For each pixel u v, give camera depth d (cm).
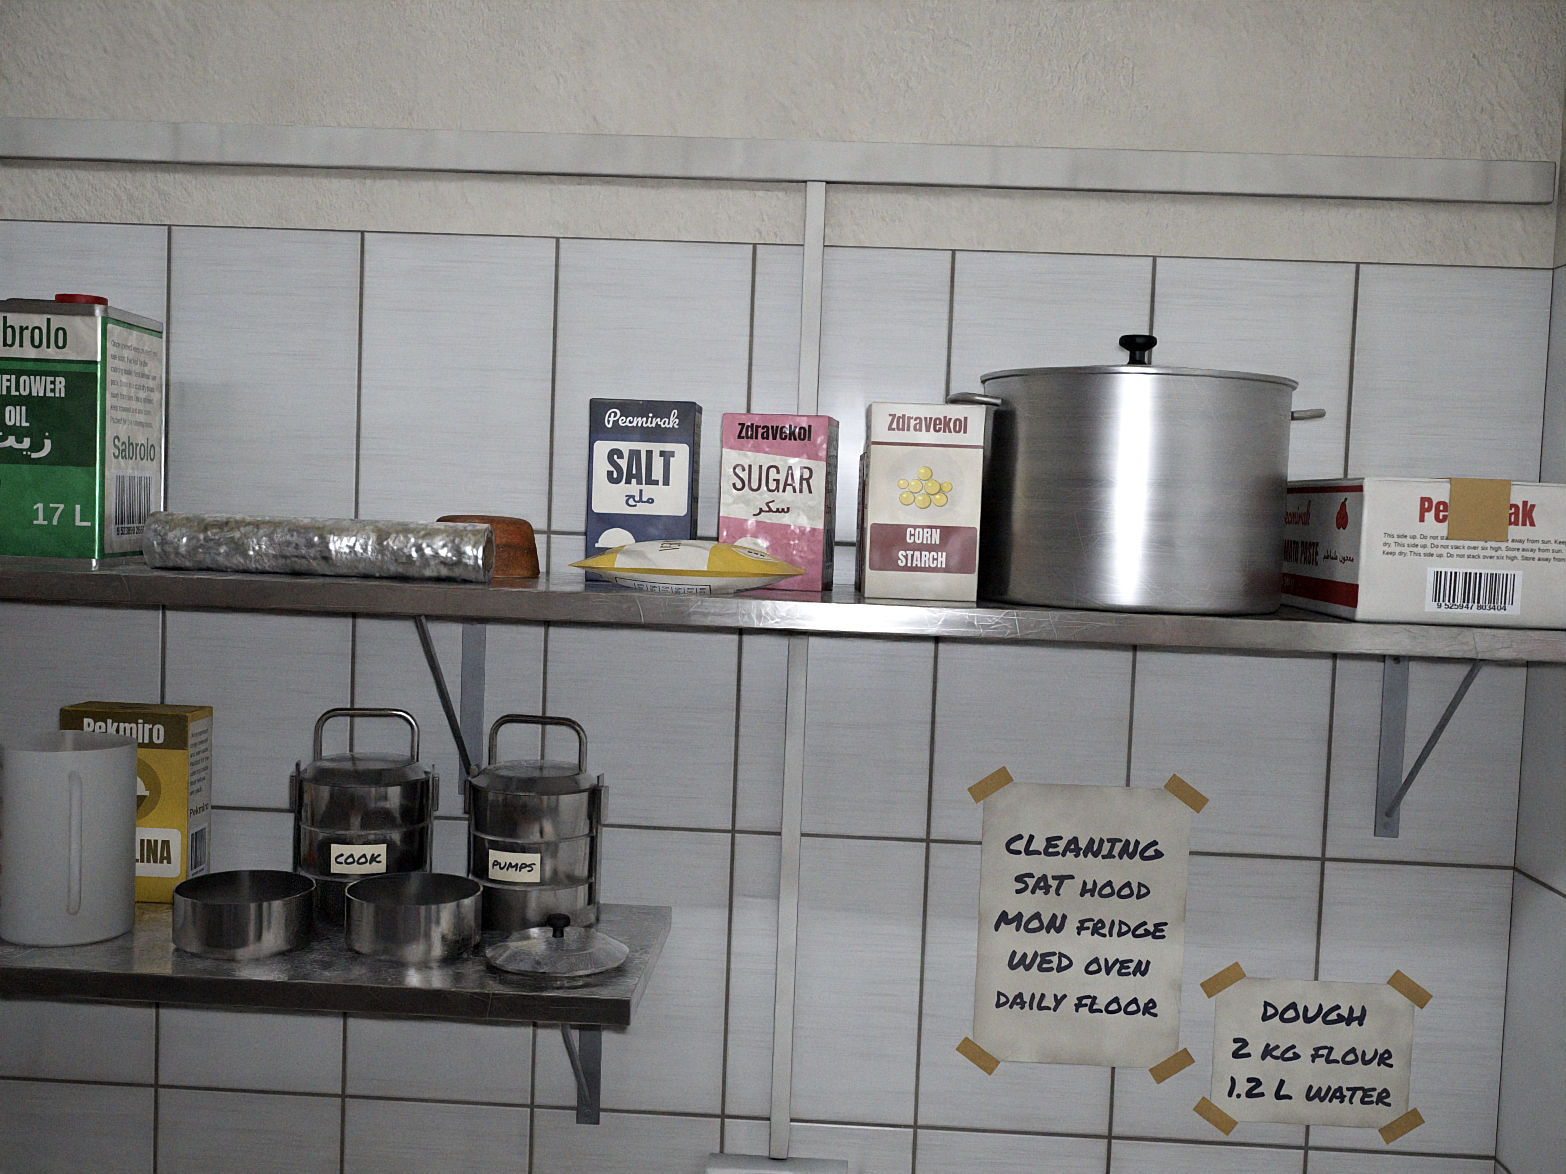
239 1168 163.7
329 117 157.3
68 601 161.2
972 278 155.5
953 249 155.4
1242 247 154.2
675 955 160.5
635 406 144.3
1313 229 153.8
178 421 159.6
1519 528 126.7
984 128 154.6
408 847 150.2
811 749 158.7
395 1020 162.1
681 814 159.7
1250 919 157.8
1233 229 154.1
